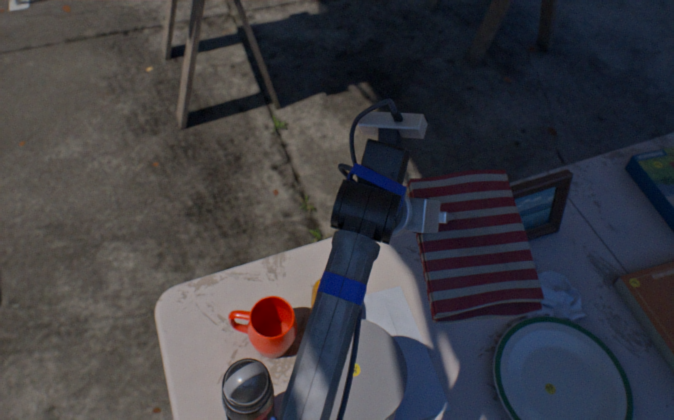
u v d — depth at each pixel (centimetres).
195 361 107.0
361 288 64.1
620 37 299.6
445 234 94.6
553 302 116.4
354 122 83.3
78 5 299.1
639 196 137.3
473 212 96.8
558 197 123.3
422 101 261.4
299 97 259.9
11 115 245.4
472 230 95.2
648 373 109.0
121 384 173.7
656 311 113.8
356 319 63.4
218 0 307.1
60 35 282.3
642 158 138.9
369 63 277.6
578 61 285.0
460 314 90.9
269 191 224.1
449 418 102.1
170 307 113.9
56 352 179.3
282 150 238.4
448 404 103.7
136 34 285.2
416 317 114.6
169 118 248.0
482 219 96.2
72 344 181.2
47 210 214.1
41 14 292.8
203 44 282.1
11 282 194.3
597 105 264.3
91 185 222.6
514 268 92.4
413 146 242.9
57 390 171.8
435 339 111.7
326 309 63.1
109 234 208.3
